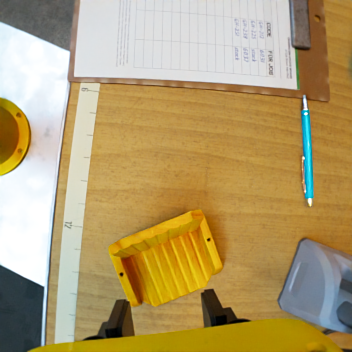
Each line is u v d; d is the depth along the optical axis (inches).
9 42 18.64
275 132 14.74
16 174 18.35
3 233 18.11
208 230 12.82
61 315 13.33
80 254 13.58
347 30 15.48
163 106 14.25
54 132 18.70
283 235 14.56
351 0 15.62
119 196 13.87
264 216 14.50
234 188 14.41
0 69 18.51
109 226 13.77
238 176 14.46
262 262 14.40
